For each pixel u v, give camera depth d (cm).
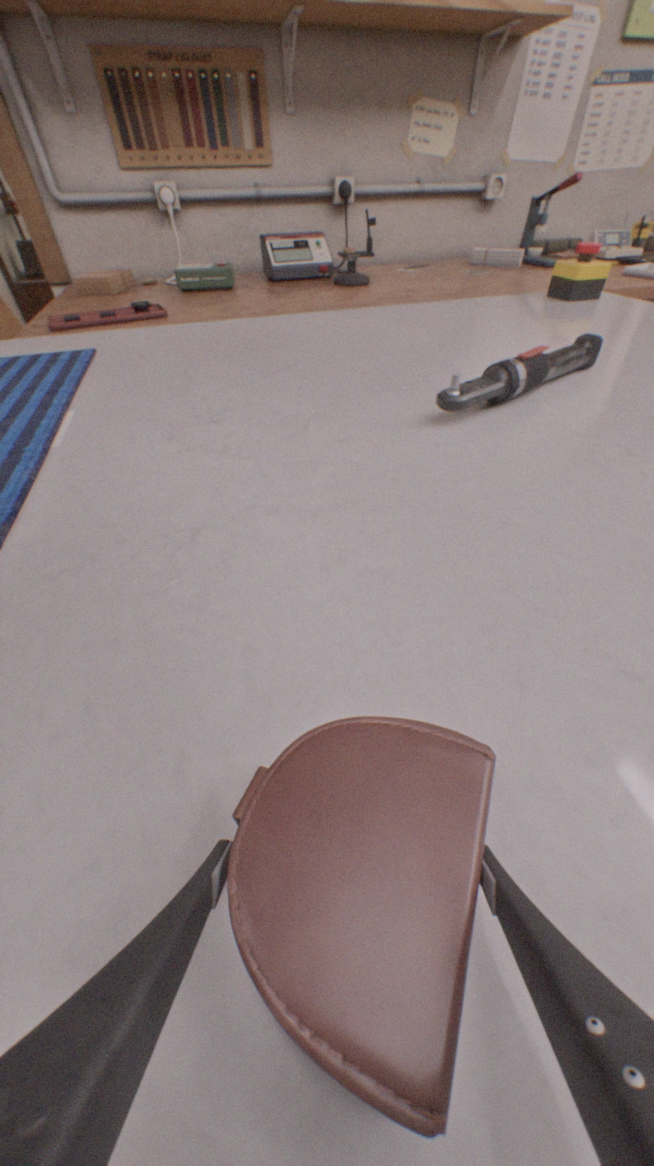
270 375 48.9
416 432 36.9
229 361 53.1
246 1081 10.3
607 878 13.2
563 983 7.5
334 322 67.2
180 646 20.2
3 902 13.0
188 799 15.1
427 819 11.8
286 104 106.6
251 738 16.7
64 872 13.5
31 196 104.9
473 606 21.7
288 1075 10.3
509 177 130.3
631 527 26.3
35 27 89.1
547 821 14.4
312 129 111.3
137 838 14.2
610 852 13.7
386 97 111.0
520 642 20.0
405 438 36.1
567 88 119.6
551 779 15.4
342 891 10.6
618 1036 6.5
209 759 16.2
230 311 88.3
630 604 21.6
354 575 23.6
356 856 11.1
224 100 103.2
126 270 110.6
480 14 94.4
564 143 128.1
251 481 31.3
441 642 20.0
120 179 107.8
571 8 95.7
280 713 17.5
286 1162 9.4
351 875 10.8
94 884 13.3
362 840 11.4
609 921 12.4
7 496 29.7
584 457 33.1
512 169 129.1
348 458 33.7
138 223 114.3
